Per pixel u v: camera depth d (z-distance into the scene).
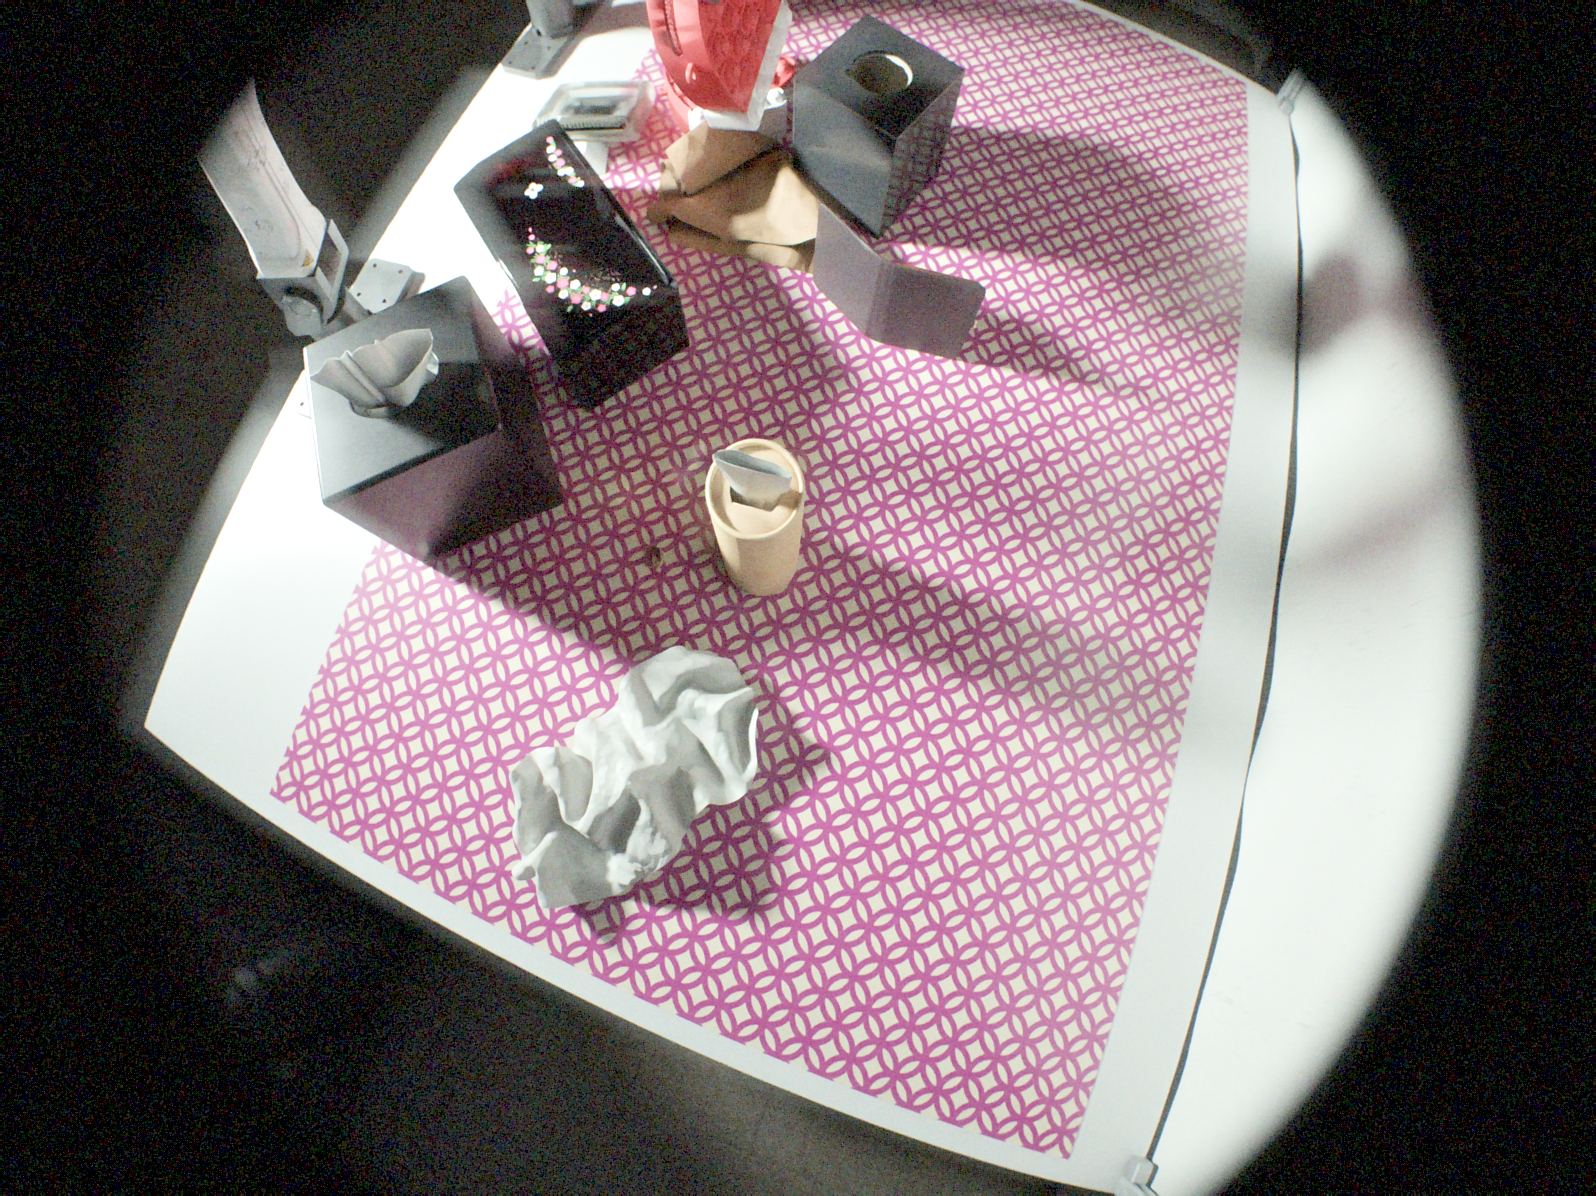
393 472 0.468
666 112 0.745
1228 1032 0.468
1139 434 0.644
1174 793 0.561
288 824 0.552
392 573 0.608
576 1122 1.135
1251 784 0.554
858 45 0.600
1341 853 0.426
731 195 0.705
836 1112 1.143
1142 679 0.585
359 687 0.582
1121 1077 0.503
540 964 0.528
